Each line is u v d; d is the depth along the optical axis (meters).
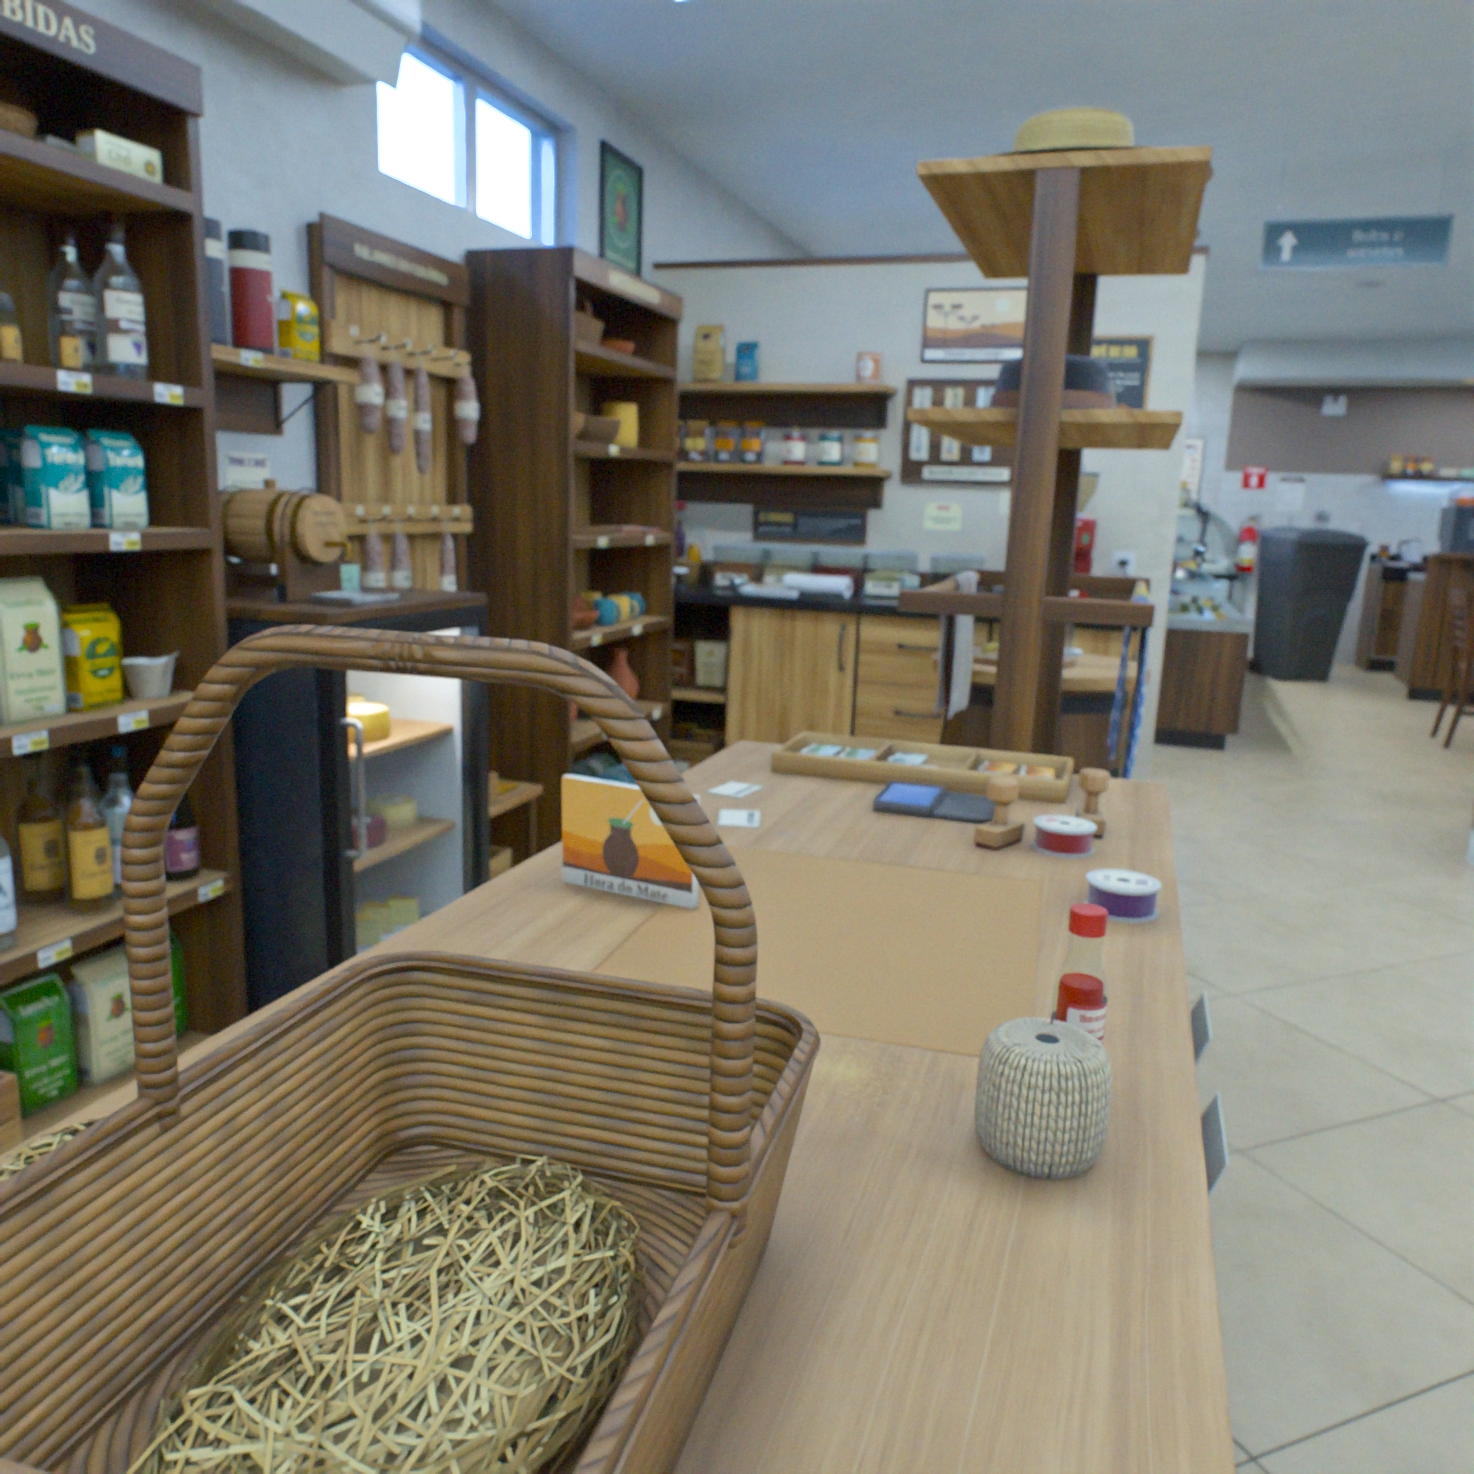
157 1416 0.461
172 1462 0.408
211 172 2.643
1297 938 3.588
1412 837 4.803
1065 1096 0.645
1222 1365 0.522
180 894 2.259
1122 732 2.711
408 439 3.427
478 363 3.652
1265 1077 2.684
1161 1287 0.572
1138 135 4.680
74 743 2.216
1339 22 3.557
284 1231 0.562
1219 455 10.779
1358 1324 1.867
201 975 2.463
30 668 1.954
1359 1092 2.629
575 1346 0.464
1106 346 4.457
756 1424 0.478
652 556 4.514
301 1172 0.576
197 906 2.432
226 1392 0.436
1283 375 9.879
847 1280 0.569
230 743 2.352
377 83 3.026
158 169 2.102
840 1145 0.689
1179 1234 0.615
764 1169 0.482
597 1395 0.452
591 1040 0.631
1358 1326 1.862
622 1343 0.491
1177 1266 0.589
